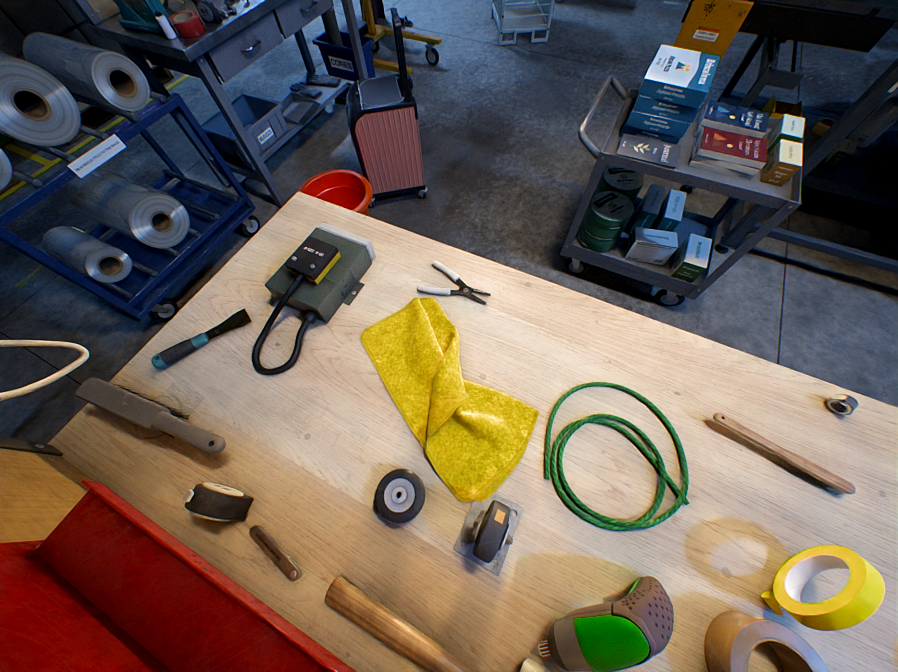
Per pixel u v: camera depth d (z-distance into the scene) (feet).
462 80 8.965
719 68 8.823
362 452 1.840
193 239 5.525
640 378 1.980
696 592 1.516
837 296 5.581
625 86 8.585
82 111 8.181
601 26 10.072
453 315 2.218
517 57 9.412
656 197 5.160
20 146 8.258
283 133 6.902
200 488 1.569
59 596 1.005
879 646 1.413
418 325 2.139
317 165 7.557
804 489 1.689
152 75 5.461
